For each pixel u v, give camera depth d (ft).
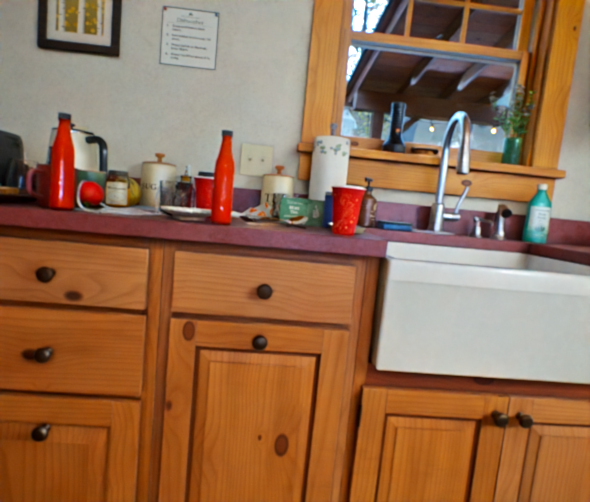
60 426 2.881
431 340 2.839
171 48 4.511
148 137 4.617
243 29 4.546
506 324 2.860
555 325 2.884
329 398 2.955
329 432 2.985
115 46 4.419
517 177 4.872
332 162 4.171
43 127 4.534
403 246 4.403
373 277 2.937
